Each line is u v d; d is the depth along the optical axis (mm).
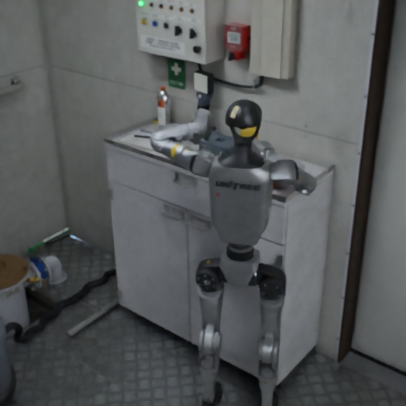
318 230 2496
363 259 2660
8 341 2954
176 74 2785
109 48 2995
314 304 2684
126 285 3001
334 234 2571
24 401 2620
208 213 2465
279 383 2665
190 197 2496
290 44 2320
